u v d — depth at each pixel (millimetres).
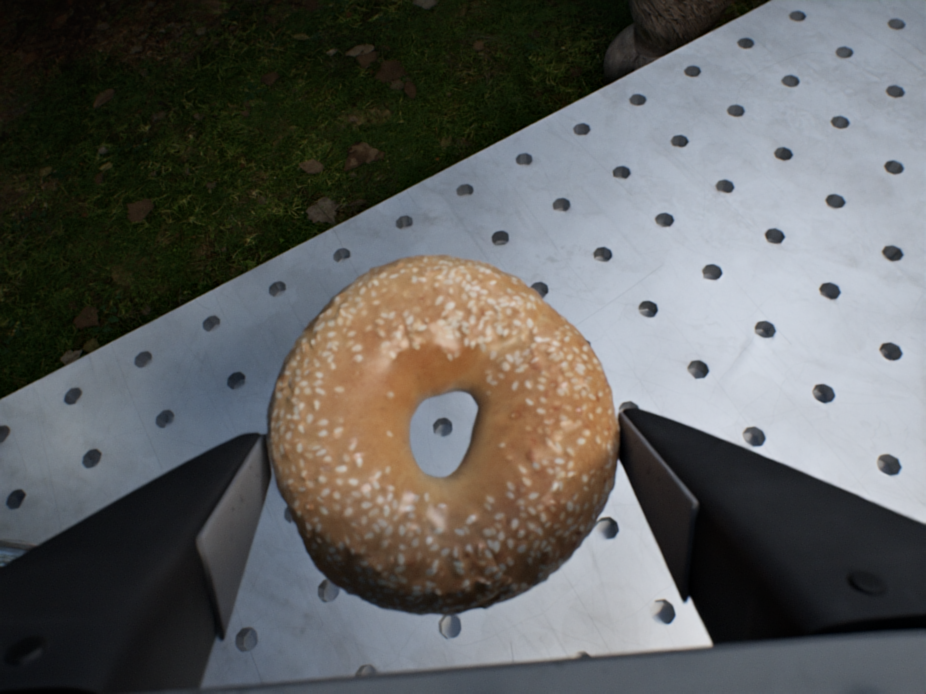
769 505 115
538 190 475
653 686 72
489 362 158
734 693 71
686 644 339
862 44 502
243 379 448
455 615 368
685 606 347
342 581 148
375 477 146
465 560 143
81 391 451
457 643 351
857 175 451
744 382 396
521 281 168
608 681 73
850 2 522
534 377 154
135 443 423
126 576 103
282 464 149
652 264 438
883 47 498
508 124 1614
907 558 98
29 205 1672
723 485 123
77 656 87
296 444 147
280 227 1554
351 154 1625
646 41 1345
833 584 94
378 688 73
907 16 509
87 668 85
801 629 90
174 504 126
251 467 148
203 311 461
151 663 95
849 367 393
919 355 392
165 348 451
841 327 405
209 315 459
